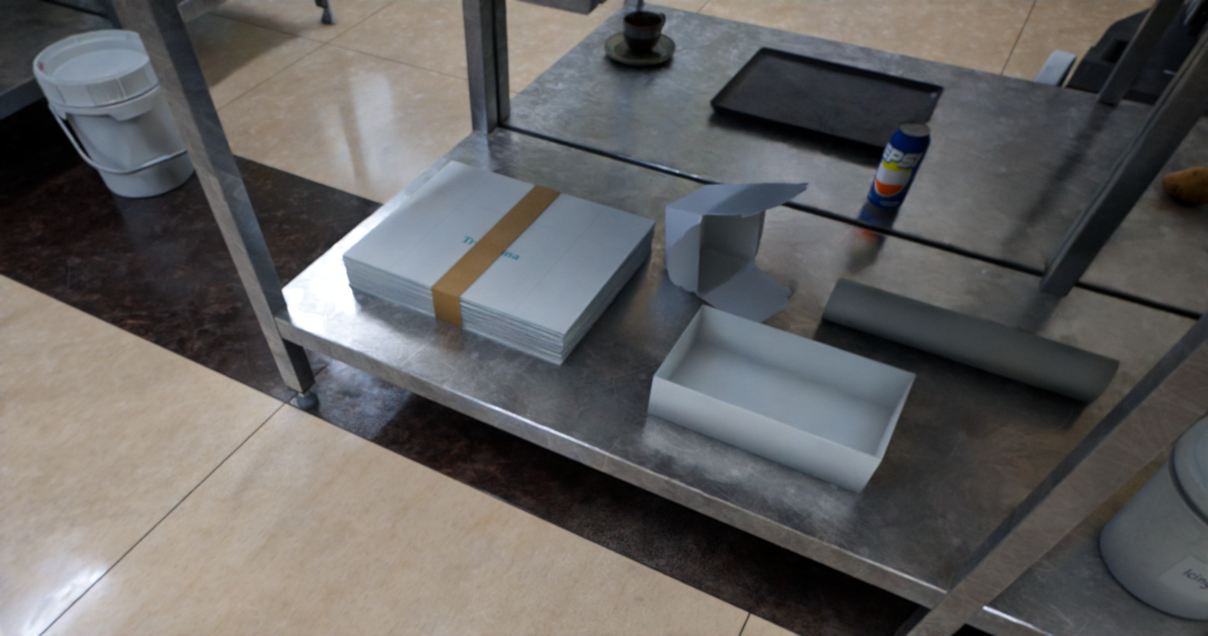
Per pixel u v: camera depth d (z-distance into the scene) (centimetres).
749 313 104.7
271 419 122.6
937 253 112.1
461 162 129.3
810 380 96.5
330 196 160.3
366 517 110.7
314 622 100.8
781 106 137.7
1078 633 75.6
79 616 101.9
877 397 93.2
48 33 162.8
